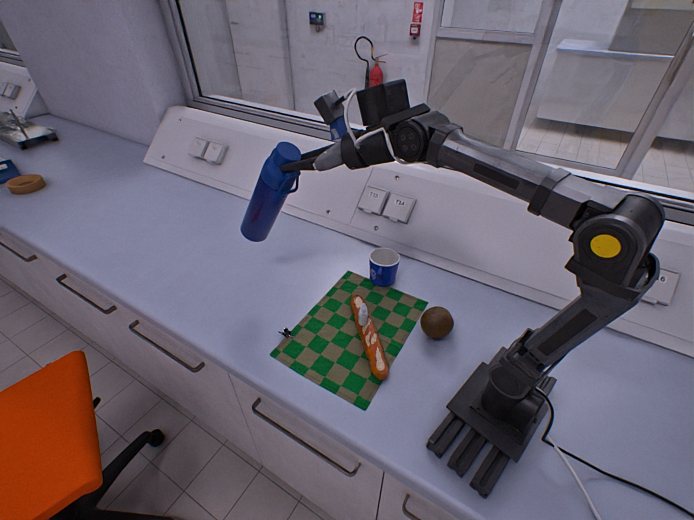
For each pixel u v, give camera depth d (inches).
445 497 22.77
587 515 22.05
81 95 69.87
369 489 32.84
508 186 17.05
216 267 39.98
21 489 32.90
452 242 40.04
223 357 30.75
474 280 38.55
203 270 39.57
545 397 23.29
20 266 63.35
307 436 33.78
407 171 43.75
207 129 57.24
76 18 57.72
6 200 51.04
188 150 57.80
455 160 18.56
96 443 36.06
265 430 40.09
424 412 27.03
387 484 29.86
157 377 55.01
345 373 29.54
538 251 36.79
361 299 35.12
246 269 39.75
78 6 55.86
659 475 23.84
